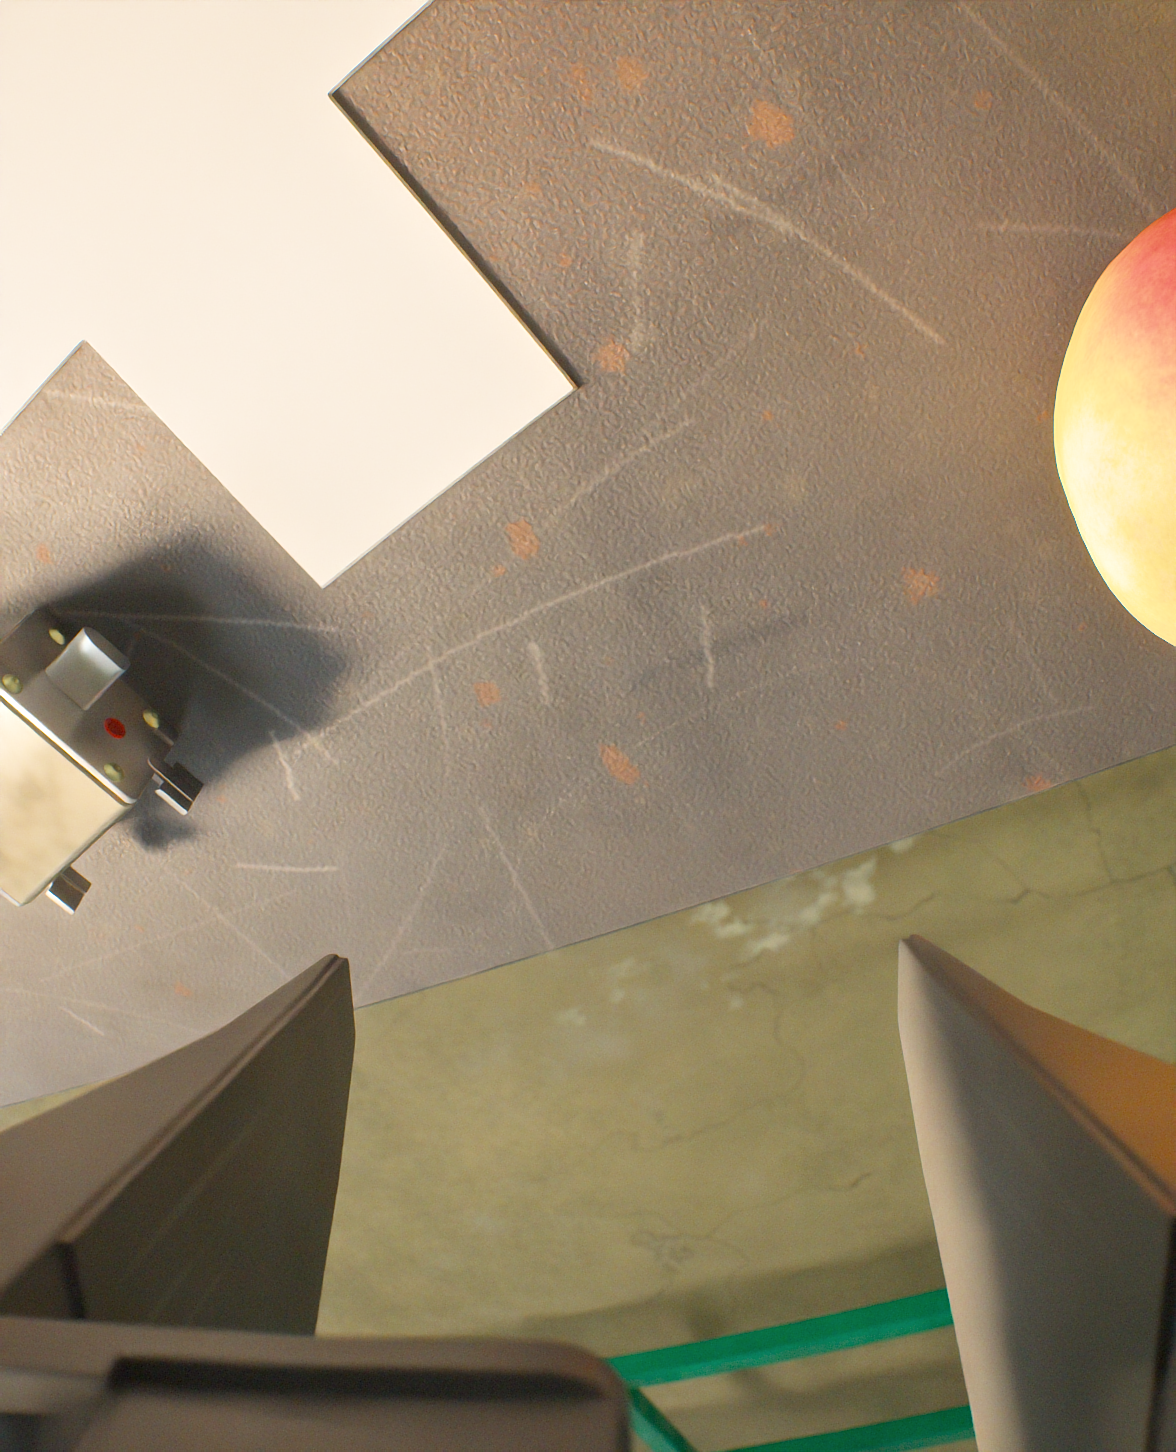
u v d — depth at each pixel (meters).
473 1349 0.060
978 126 0.181
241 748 0.259
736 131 0.185
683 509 0.223
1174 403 0.145
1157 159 0.181
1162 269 0.149
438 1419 0.056
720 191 0.190
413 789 0.263
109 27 0.177
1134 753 0.247
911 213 0.190
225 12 0.176
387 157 0.190
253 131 0.187
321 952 0.292
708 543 0.227
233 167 0.190
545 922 0.282
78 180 0.192
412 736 0.255
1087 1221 0.083
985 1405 0.104
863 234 0.193
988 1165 0.105
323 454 0.219
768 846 0.266
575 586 0.233
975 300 0.197
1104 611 0.229
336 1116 0.131
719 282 0.199
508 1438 0.055
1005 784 0.253
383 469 0.220
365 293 0.202
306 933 0.289
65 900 0.264
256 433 0.217
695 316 0.203
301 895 0.282
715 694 0.245
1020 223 0.189
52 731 0.225
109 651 0.230
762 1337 1.658
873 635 0.235
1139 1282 0.074
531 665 0.244
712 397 0.211
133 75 0.182
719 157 0.187
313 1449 0.054
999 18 0.171
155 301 0.204
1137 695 0.239
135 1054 0.321
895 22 0.173
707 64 0.179
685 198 0.191
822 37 0.175
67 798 0.233
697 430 0.214
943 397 0.208
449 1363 0.059
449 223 0.196
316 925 0.287
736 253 0.196
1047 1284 0.090
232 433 0.218
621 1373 1.707
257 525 0.229
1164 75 0.173
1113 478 0.158
